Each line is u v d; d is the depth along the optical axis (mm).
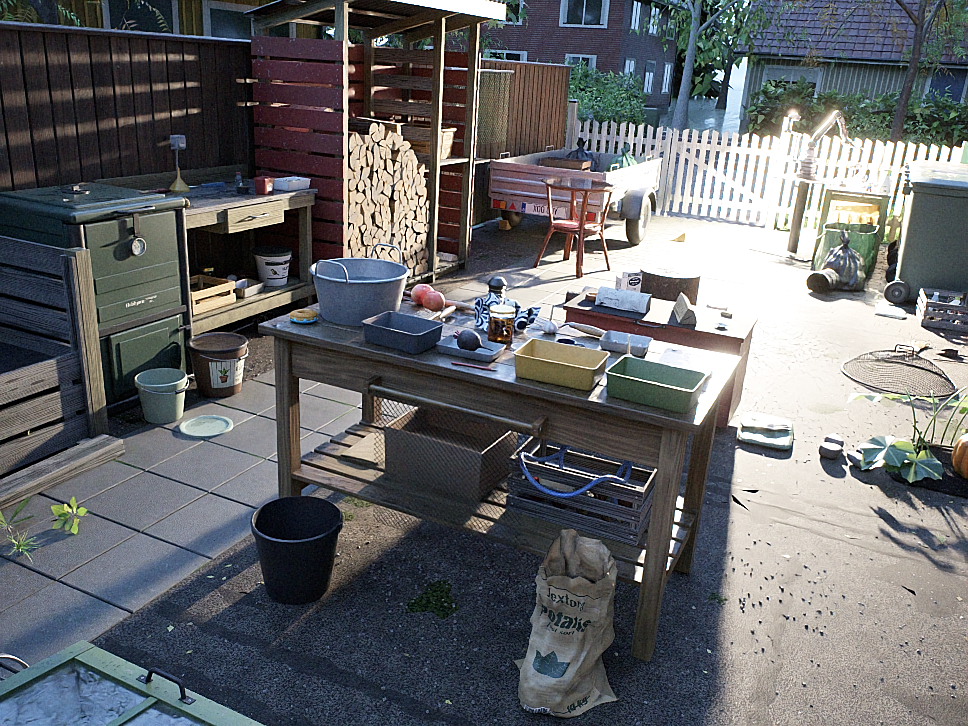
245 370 4644
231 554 2937
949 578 3069
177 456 3611
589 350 2525
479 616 2698
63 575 2769
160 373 4021
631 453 2374
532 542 2636
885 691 2475
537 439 2964
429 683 2395
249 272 5583
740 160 10027
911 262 6833
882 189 7906
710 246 8878
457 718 2272
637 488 2604
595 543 2395
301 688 2346
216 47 5137
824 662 2583
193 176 5082
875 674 2544
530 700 2257
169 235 4063
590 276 7242
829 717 2358
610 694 2388
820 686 2478
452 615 2695
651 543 2408
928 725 2354
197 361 4162
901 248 6929
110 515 3131
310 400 4284
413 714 2276
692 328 4029
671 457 2304
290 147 5421
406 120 7043
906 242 6827
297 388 2904
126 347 3921
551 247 8326
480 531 2680
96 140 4496
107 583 2737
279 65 5279
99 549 2917
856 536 3316
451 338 2720
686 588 2916
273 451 3716
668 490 2336
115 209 3740
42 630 2501
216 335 4346
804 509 3501
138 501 3239
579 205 7931
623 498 2614
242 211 4691
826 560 3136
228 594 2727
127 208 3797
